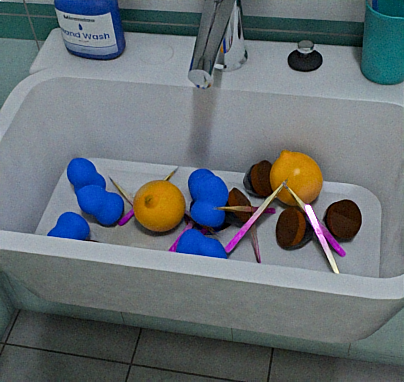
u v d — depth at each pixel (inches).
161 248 31.18
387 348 53.86
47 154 33.28
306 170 30.54
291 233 29.69
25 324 61.07
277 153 32.46
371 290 23.20
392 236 28.41
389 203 30.26
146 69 32.29
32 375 57.64
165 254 24.87
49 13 35.00
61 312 60.94
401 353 54.00
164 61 32.60
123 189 33.53
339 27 32.02
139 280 25.88
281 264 30.09
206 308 27.33
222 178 33.75
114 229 32.11
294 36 32.94
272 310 26.04
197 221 30.32
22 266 27.04
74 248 25.37
